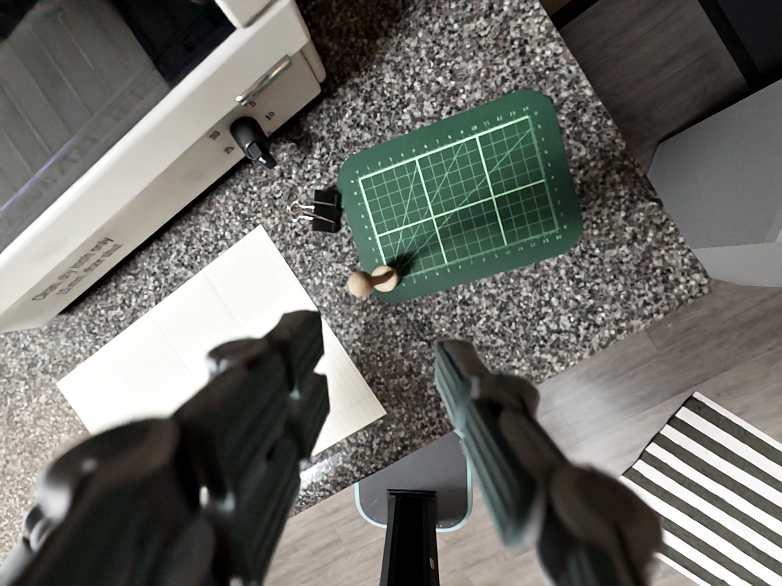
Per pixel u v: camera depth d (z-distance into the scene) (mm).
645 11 942
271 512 59
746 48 836
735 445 1058
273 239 242
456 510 950
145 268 260
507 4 201
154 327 265
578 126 204
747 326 1012
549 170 207
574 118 204
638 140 987
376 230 227
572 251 214
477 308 228
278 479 63
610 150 203
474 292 227
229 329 256
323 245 237
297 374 74
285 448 69
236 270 249
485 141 210
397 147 218
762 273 764
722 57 930
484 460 59
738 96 937
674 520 1119
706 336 1033
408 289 229
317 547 1341
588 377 1100
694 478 1090
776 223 553
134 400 278
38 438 299
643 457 1105
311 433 84
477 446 63
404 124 219
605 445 1122
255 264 246
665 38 943
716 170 706
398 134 220
